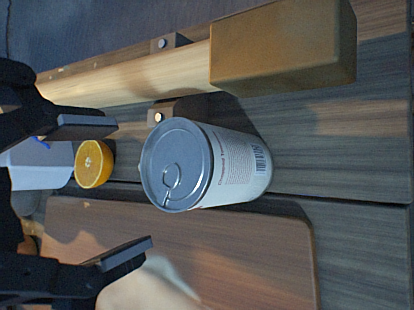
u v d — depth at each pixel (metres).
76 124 0.156
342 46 0.185
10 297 0.117
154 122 0.318
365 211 0.249
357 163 0.256
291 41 0.196
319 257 0.267
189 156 0.225
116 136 0.451
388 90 0.248
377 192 0.245
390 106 0.246
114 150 0.450
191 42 0.330
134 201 0.403
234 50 0.222
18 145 0.449
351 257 0.252
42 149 0.474
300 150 0.284
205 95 0.349
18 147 0.447
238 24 0.222
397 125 0.242
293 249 0.266
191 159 0.223
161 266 0.355
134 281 0.377
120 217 0.406
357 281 0.248
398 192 0.237
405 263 0.231
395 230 0.236
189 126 0.228
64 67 0.556
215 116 0.347
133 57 0.444
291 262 0.266
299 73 0.202
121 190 0.432
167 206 0.233
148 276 0.364
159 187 0.240
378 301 0.239
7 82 0.134
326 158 0.270
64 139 0.169
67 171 0.503
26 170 0.453
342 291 0.254
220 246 0.310
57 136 0.161
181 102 0.314
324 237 0.266
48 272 0.115
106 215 0.423
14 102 0.141
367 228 0.247
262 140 0.307
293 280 0.264
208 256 0.318
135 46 0.443
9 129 0.122
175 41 0.311
